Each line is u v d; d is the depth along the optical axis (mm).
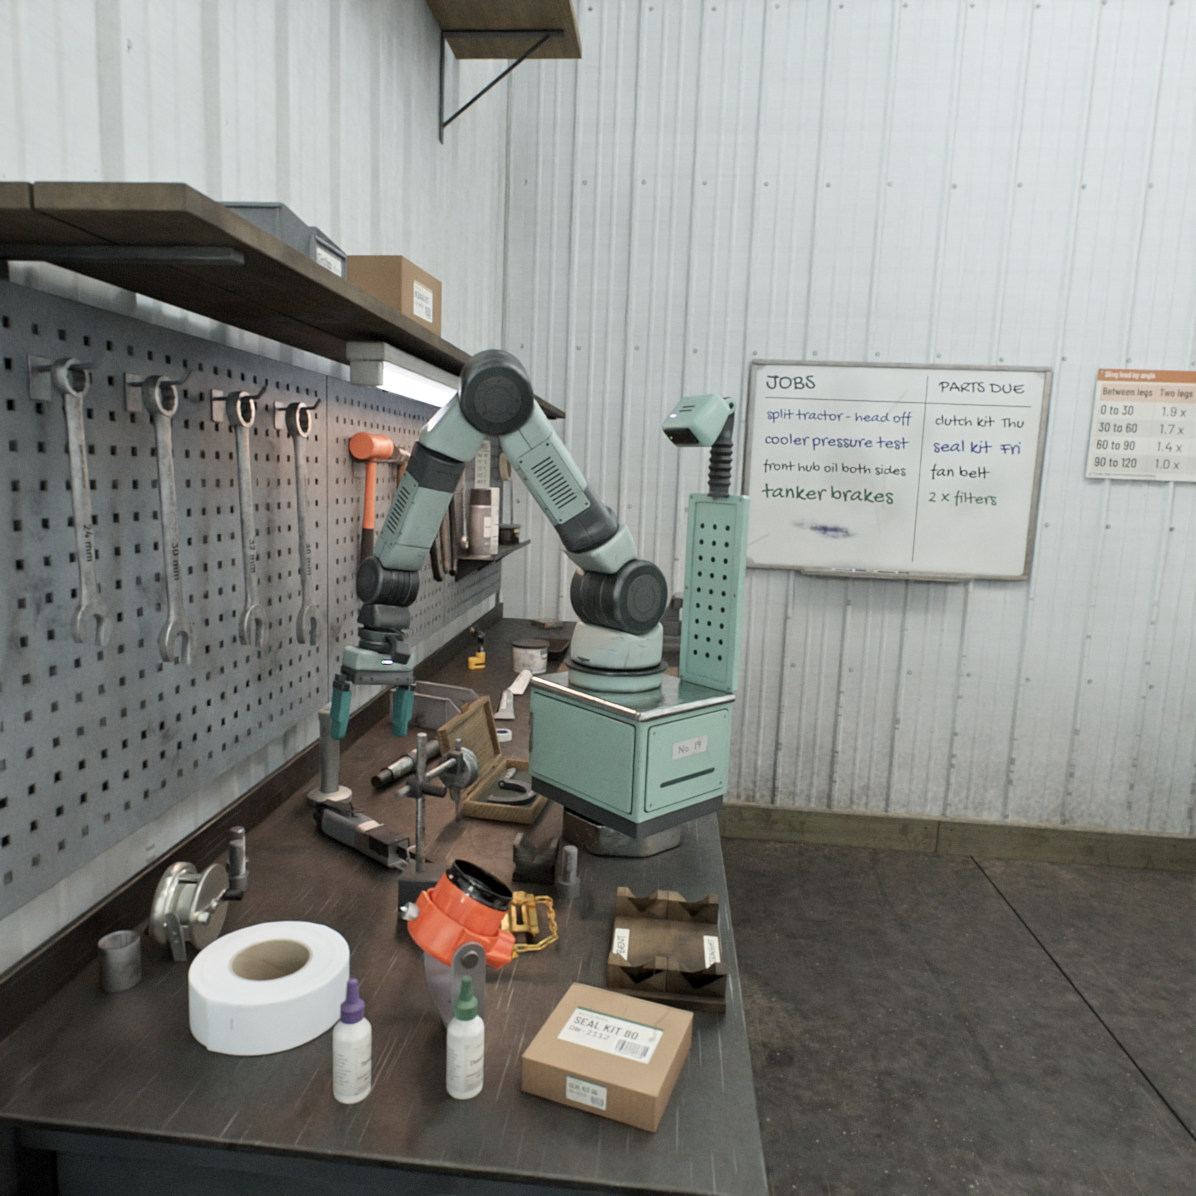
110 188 692
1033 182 3168
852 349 3311
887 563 3379
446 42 2408
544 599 3557
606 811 1280
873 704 3489
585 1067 787
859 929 2901
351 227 1790
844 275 3277
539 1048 811
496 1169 714
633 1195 704
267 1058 835
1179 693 3368
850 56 3169
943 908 3068
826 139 3211
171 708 1109
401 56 2045
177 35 1146
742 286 3317
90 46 986
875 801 3542
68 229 761
